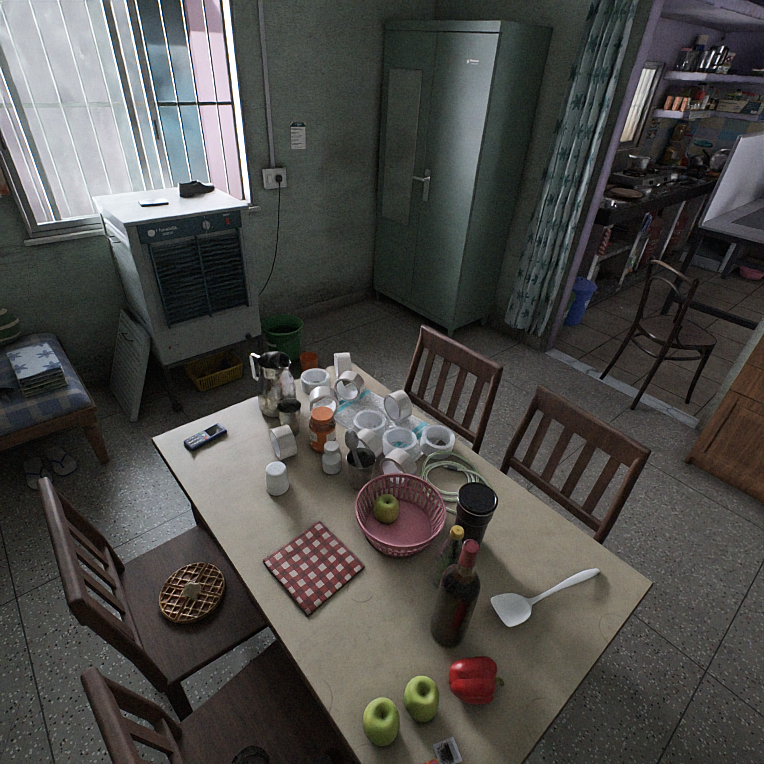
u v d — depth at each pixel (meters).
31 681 1.496
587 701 1.537
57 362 2.001
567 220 2.832
